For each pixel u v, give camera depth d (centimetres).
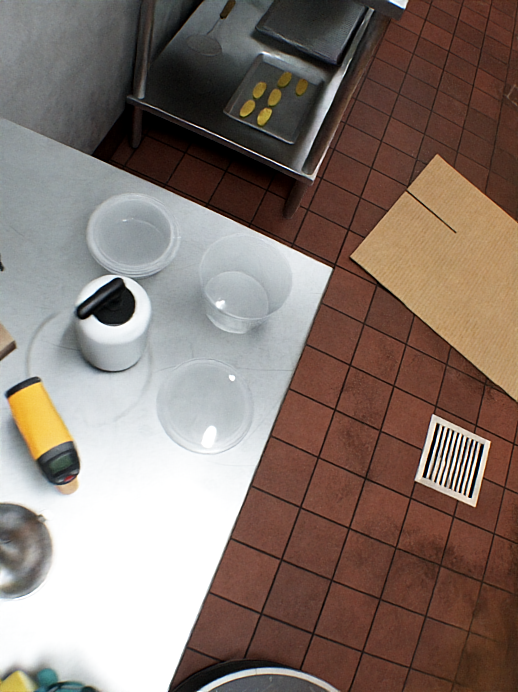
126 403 76.0
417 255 208.9
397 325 197.3
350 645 156.2
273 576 159.0
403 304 200.9
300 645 153.4
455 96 249.1
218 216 89.4
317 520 167.5
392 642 158.8
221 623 151.2
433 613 164.5
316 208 207.3
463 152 236.2
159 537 70.9
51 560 65.7
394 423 184.0
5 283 78.0
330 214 207.7
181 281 84.1
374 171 220.1
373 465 177.4
